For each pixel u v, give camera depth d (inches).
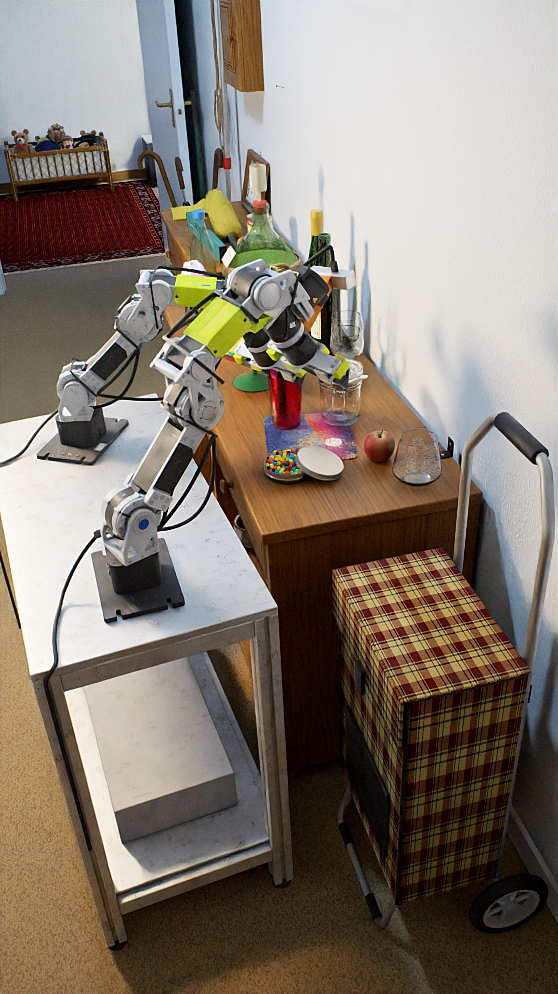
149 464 52.82
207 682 80.33
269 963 64.21
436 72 61.13
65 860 72.11
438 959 63.90
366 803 64.33
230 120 129.40
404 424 73.68
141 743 69.57
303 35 88.57
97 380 66.95
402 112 68.04
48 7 240.51
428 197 66.18
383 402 77.20
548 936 64.97
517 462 59.80
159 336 164.26
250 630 53.44
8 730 84.22
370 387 79.78
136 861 65.19
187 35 150.81
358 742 63.31
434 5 59.61
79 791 55.31
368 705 59.78
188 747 69.02
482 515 67.01
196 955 64.95
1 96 249.00
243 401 78.57
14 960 65.25
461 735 53.67
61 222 231.87
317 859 71.15
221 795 67.66
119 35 248.59
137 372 151.28
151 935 66.40
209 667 82.55
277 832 64.98
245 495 65.64
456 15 56.87
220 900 68.53
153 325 64.48
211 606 53.36
